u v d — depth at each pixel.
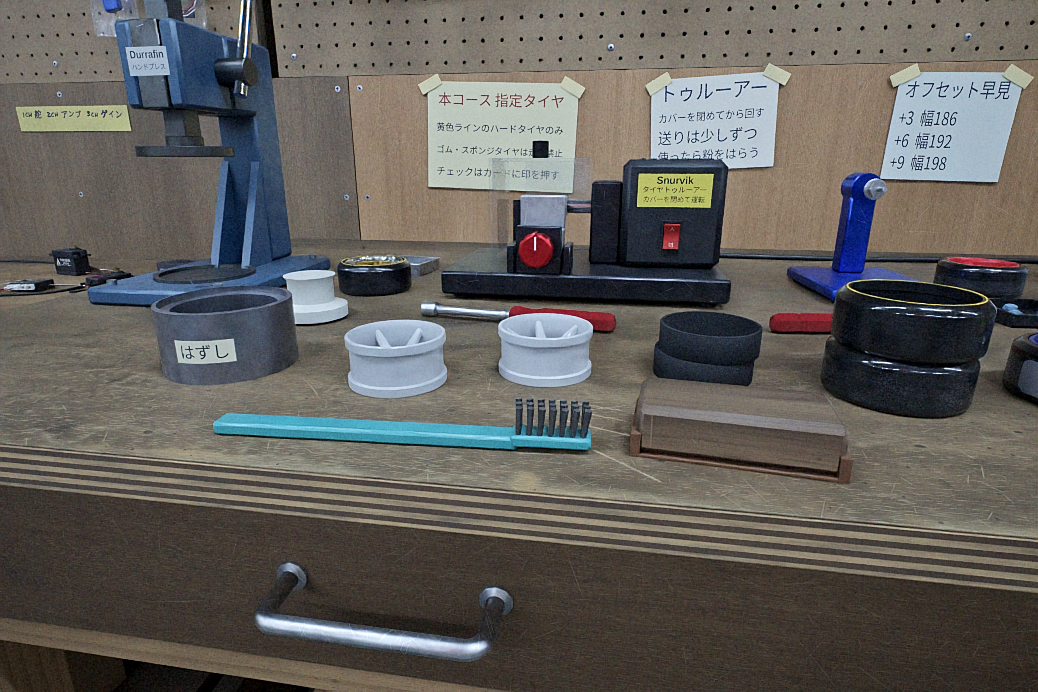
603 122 0.741
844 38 0.672
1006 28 0.644
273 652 0.294
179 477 0.227
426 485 0.210
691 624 0.248
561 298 0.484
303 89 0.791
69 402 0.277
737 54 0.694
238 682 0.879
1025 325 0.398
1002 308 0.433
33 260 0.903
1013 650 0.228
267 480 0.221
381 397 0.282
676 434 0.219
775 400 0.226
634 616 0.252
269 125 0.558
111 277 0.665
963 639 0.230
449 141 0.778
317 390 0.291
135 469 0.230
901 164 0.698
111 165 0.871
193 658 0.314
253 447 0.234
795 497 0.199
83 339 0.374
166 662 0.319
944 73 0.664
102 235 0.909
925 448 0.233
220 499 0.227
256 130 0.539
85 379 0.306
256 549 0.276
